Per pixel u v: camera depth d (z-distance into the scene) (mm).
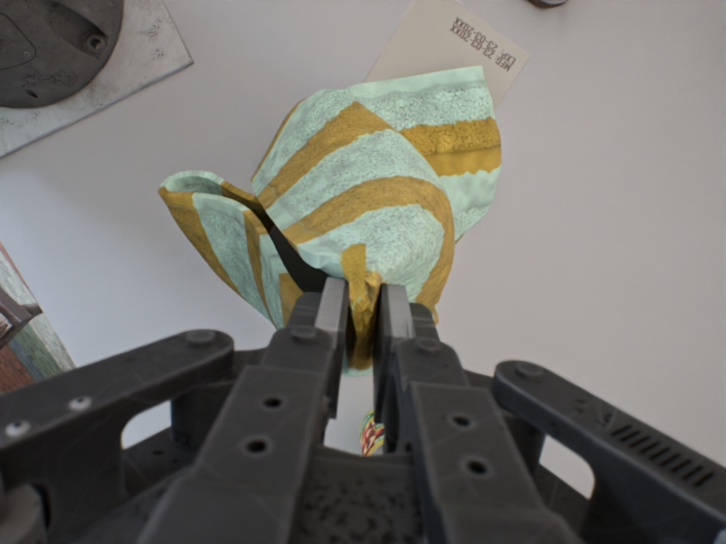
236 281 309
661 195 611
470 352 628
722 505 62
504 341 628
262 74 565
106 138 566
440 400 70
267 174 262
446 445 60
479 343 627
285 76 566
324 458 65
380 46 567
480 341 626
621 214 612
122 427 73
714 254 626
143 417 617
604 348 637
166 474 84
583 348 635
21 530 57
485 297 618
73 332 597
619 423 78
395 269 143
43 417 65
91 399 70
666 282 628
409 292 251
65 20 490
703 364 648
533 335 629
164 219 583
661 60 587
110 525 52
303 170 234
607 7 574
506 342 628
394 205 175
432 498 52
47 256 582
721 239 624
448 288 614
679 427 659
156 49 546
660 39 583
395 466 65
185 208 273
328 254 141
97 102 550
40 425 64
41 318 1356
